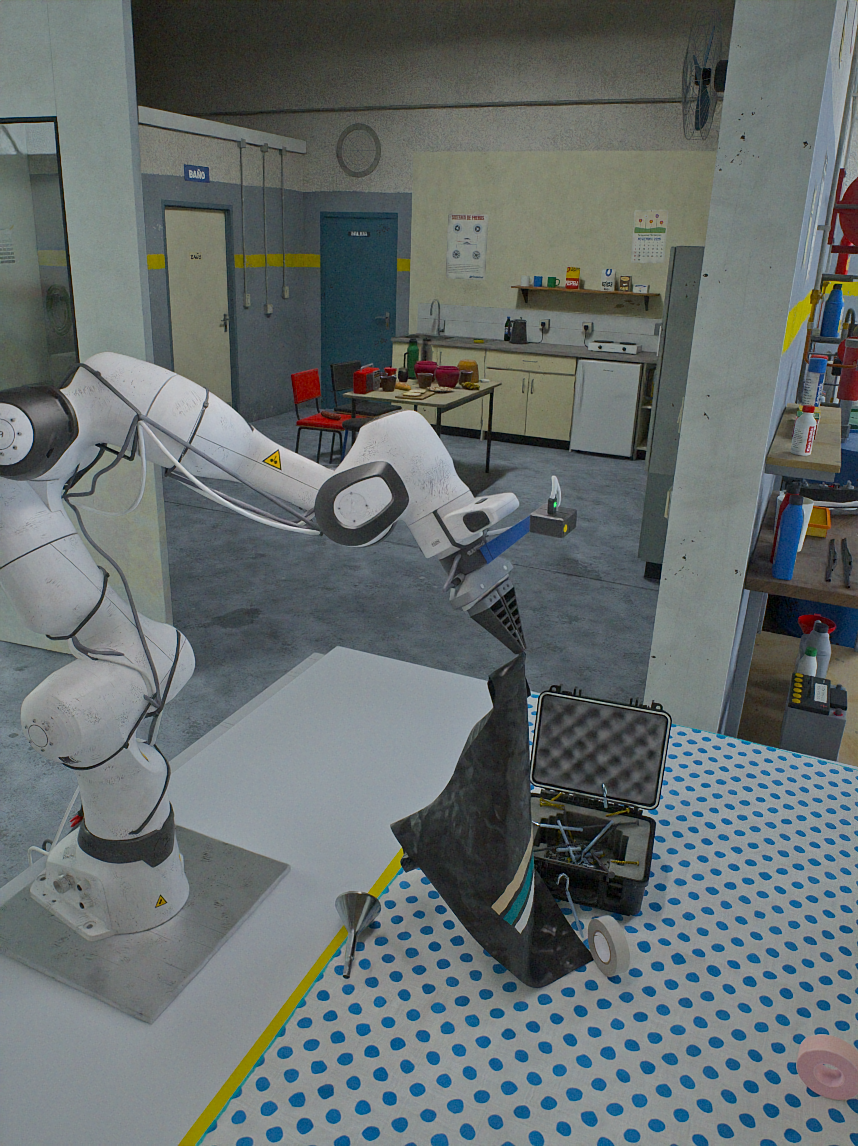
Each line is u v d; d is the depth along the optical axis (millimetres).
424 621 4305
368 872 1299
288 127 8765
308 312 9324
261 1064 984
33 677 3625
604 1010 1071
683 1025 1053
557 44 7495
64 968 1090
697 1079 982
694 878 1306
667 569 2522
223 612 4325
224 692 3565
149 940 1141
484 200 8180
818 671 3092
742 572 2434
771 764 1608
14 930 1146
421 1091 959
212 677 3683
